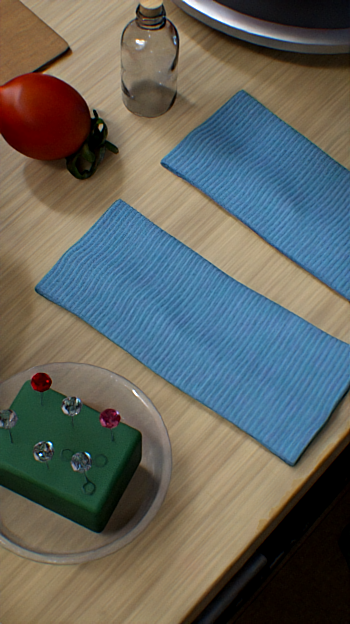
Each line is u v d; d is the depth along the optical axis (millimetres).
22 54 800
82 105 723
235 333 695
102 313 696
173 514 643
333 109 790
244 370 679
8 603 614
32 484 602
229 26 778
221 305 705
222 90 795
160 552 632
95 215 739
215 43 816
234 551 634
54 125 708
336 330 705
